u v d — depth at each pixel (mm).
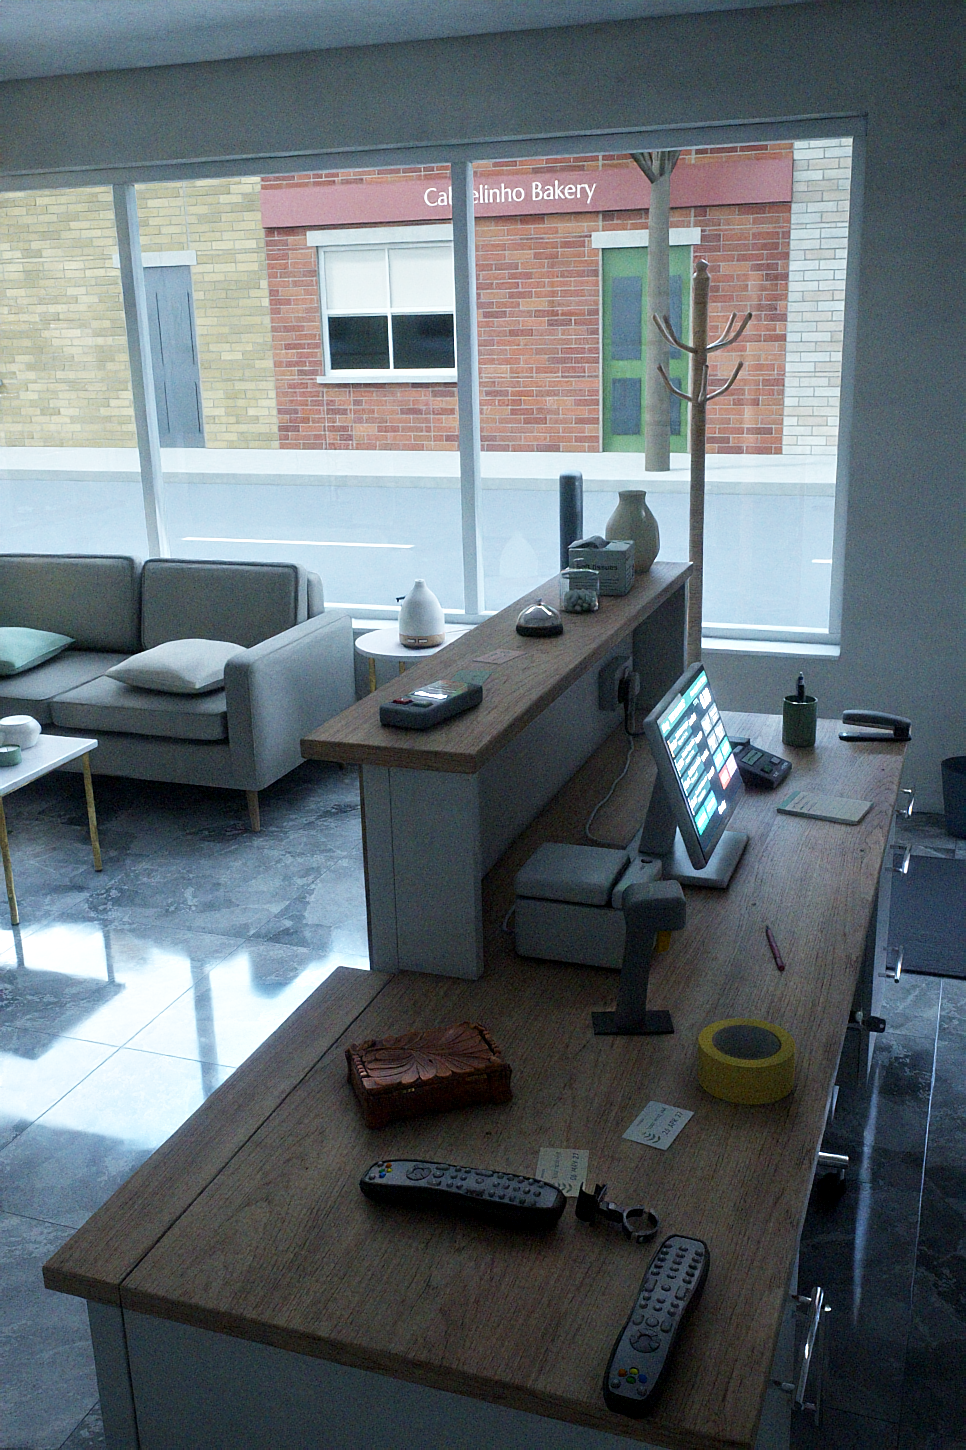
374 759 1880
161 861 4328
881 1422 2107
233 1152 1561
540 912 1962
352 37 4322
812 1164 1511
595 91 4262
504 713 2000
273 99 4621
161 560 5040
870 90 4001
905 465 4267
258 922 3879
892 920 3761
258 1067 1734
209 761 4482
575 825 2499
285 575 4857
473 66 4366
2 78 4888
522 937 1984
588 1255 1377
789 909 2134
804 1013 1826
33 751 4066
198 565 4976
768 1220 1421
